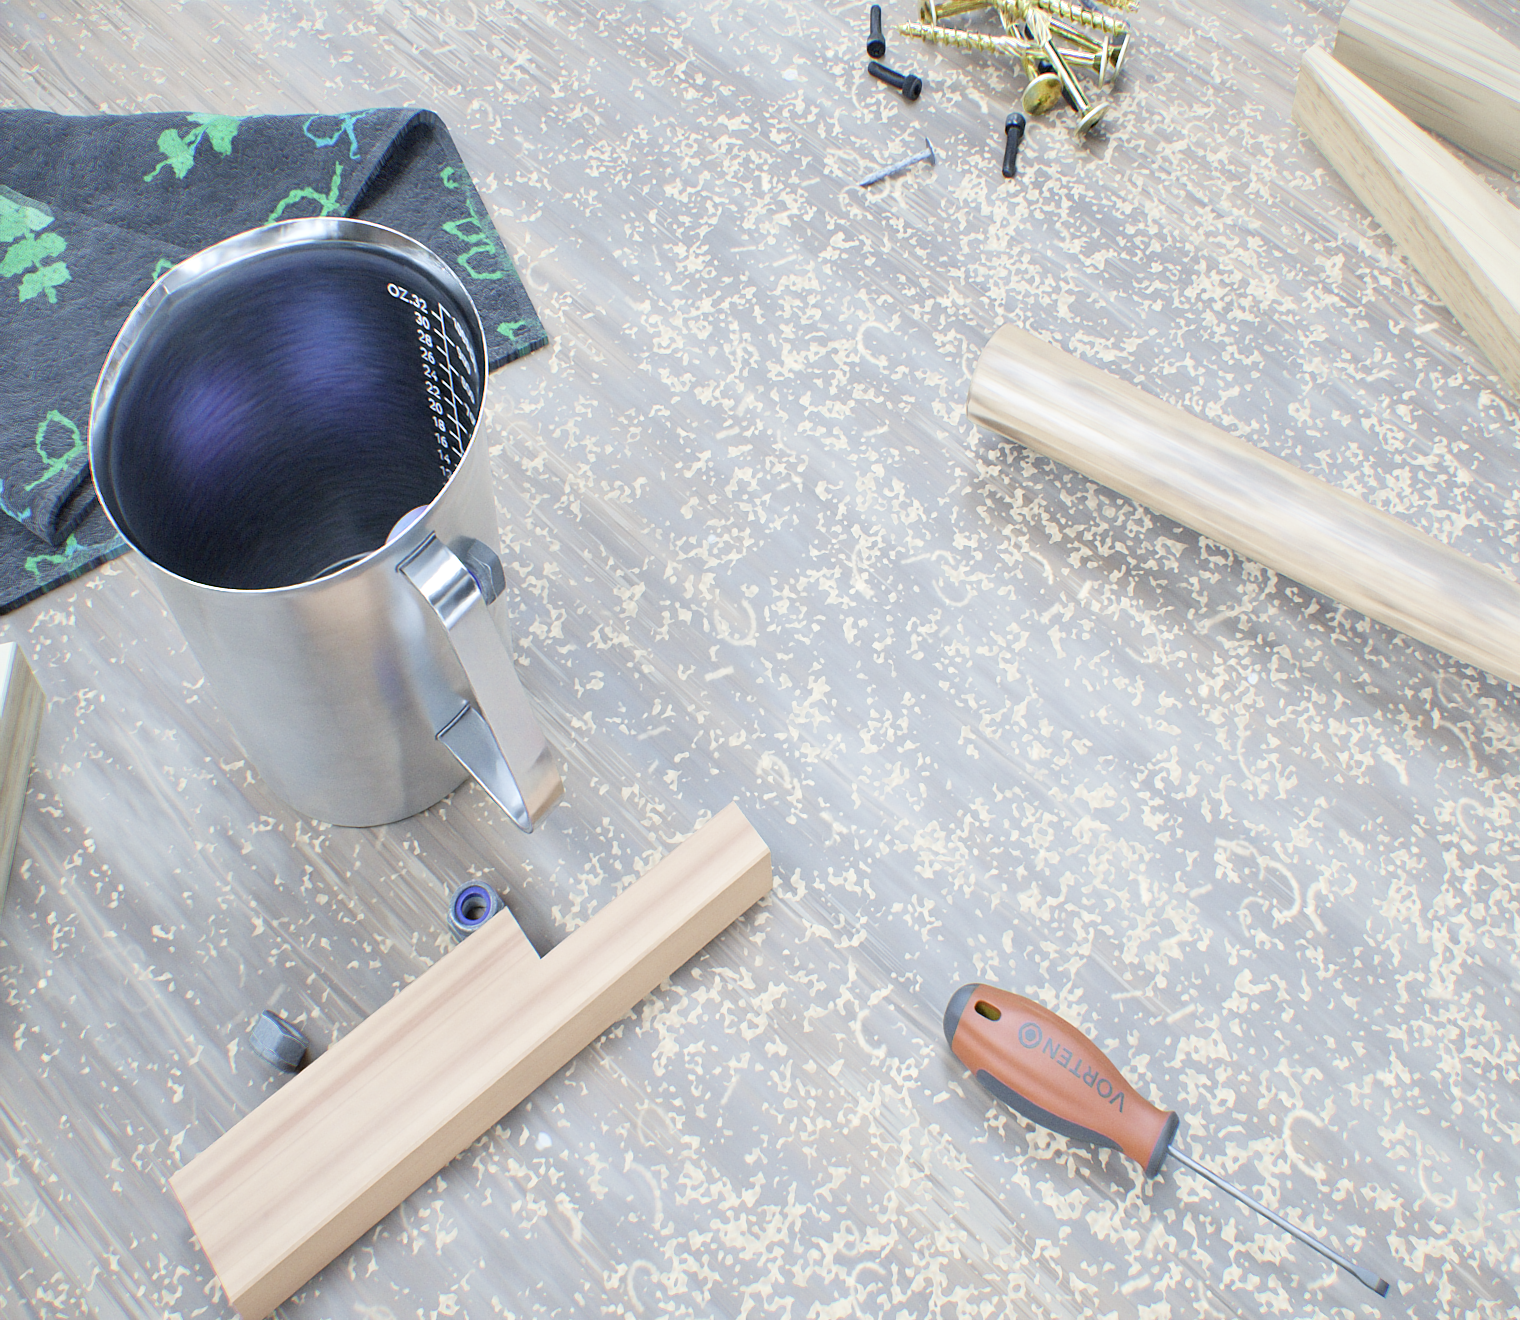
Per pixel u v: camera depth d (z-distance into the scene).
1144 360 0.740
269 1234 0.562
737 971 0.623
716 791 0.655
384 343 0.636
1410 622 0.641
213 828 0.653
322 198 0.777
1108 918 0.628
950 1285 0.572
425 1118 0.578
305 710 0.593
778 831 0.647
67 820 0.656
